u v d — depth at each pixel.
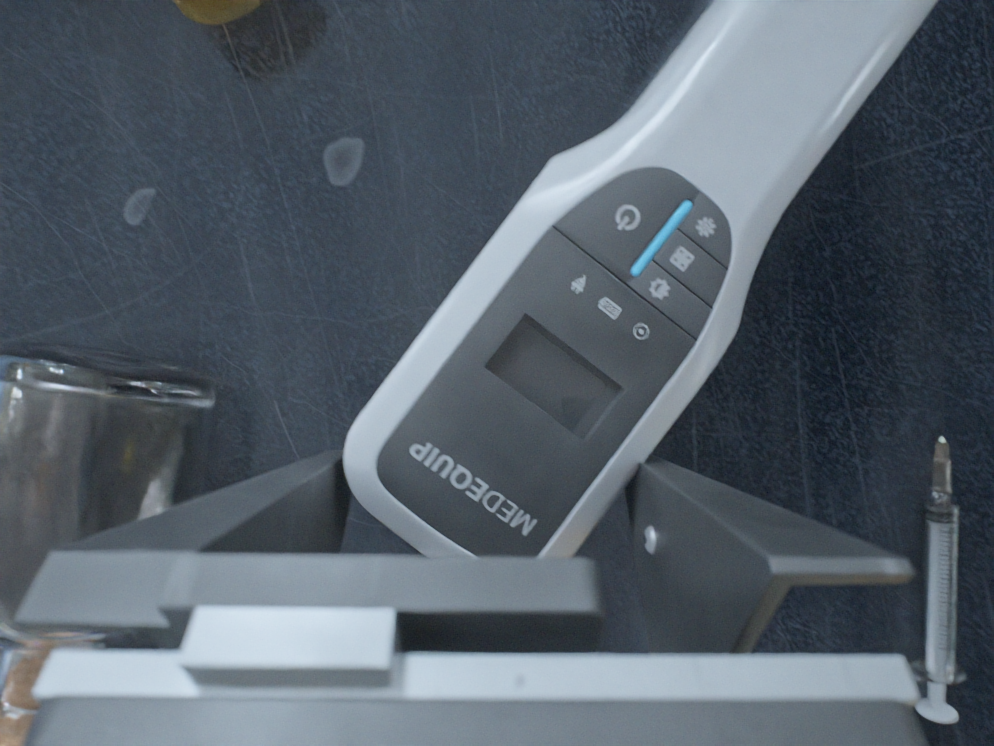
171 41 0.199
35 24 0.195
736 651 0.103
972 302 0.231
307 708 0.073
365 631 0.075
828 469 0.231
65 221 0.200
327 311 0.210
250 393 0.210
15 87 0.196
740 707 0.075
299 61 0.203
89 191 0.200
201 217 0.204
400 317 0.212
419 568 0.081
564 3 0.209
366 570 0.081
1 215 0.198
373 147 0.207
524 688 0.076
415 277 0.212
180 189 0.203
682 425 0.225
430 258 0.212
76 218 0.200
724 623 0.105
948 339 0.231
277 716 0.073
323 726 0.072
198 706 0.073
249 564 0.081
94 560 0.086
